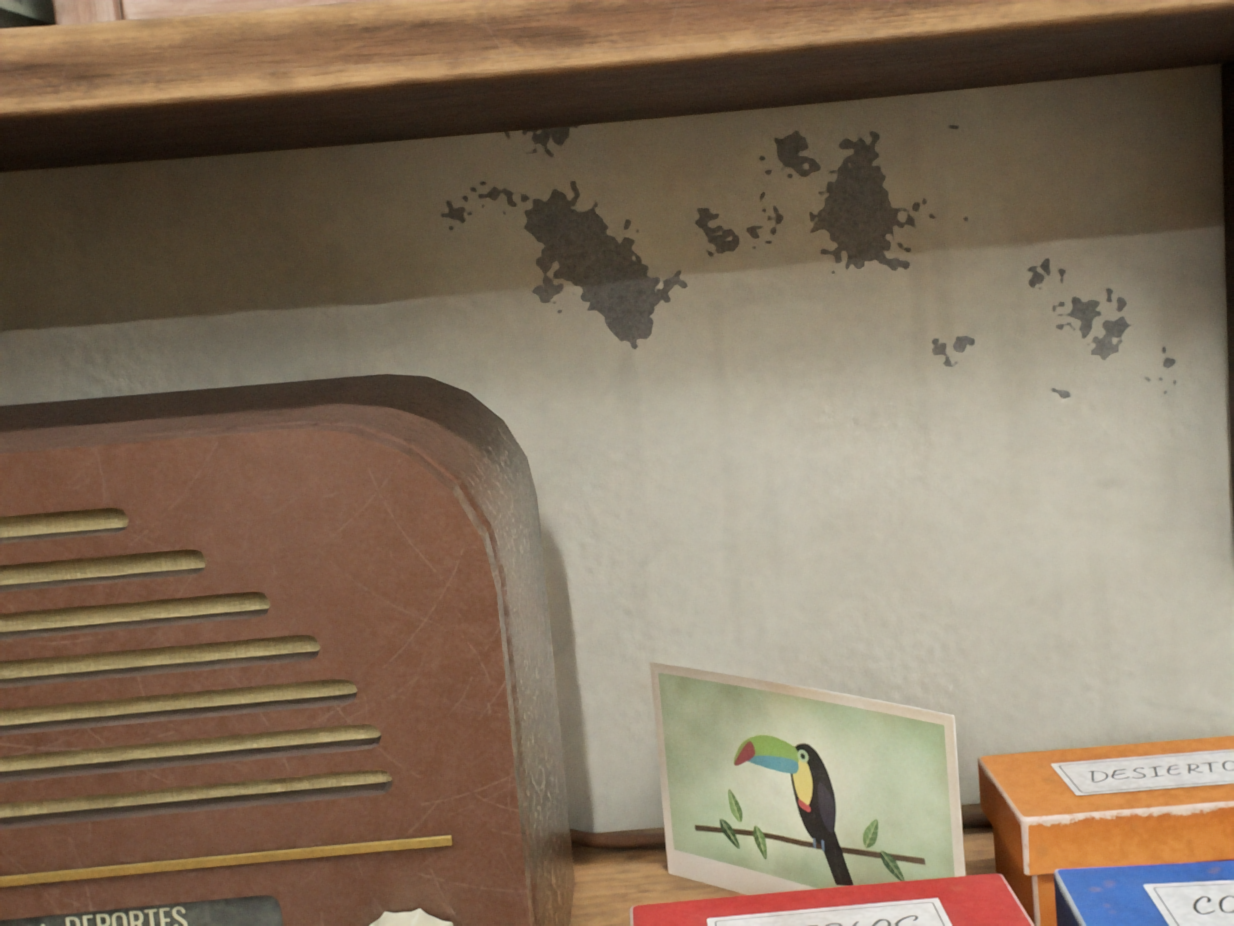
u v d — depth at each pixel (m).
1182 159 0.683
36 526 0.460
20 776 0.464
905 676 0.718
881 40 0.424
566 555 0.711
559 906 0.552
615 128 0.682
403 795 0.461
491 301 0.694
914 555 0.710
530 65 0.424
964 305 0.693
